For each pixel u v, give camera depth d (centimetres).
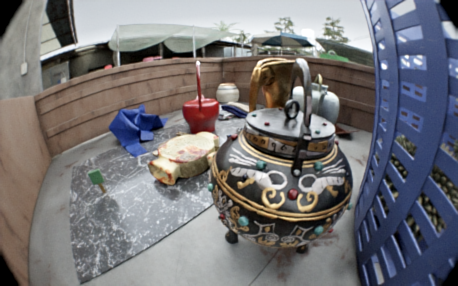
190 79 85.6
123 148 43.7
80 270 9.4
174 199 25.6
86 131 49.8
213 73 96.7
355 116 56.5
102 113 53.8
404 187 7.0
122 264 13.3
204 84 93.9
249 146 12.1
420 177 5.1
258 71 23.0
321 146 9.6
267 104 28.5
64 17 106.2
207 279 13.6
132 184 28.5
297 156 8.6
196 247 17.7
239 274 14.2
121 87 57.6
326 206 8.6
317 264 13.8
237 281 13.4
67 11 97.7
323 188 8.8
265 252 16.8
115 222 19.2
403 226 6.0
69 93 38.3
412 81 5.4
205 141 36.3
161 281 12.5
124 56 671.5
